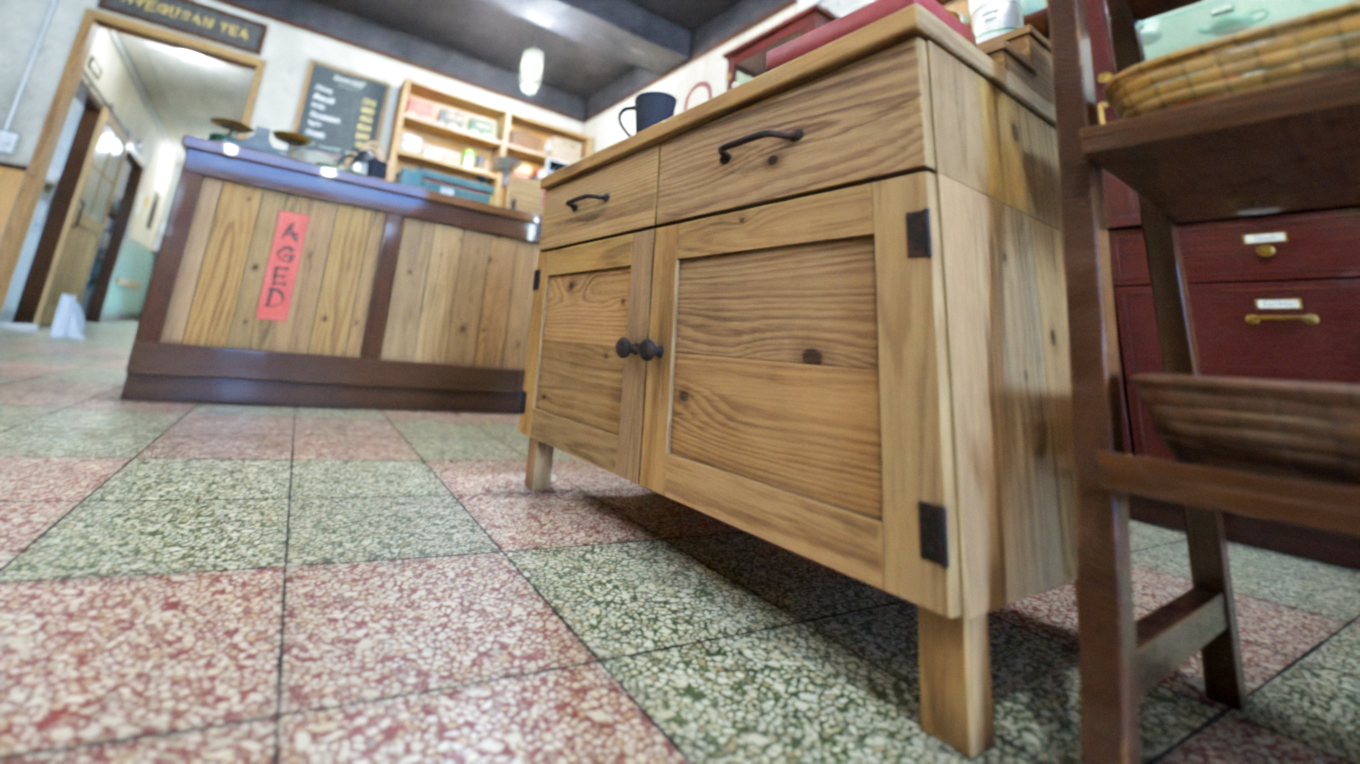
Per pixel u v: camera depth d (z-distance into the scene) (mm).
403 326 2166
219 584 618
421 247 2253
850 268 613
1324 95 393
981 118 641
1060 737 483
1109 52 1615
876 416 554
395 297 2167
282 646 514
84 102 4794
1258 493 350
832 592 775
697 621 652
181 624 529
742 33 3603
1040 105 733
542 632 592
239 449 1245
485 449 1545
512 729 436
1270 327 1227
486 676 503
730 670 553
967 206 585
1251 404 376
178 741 383
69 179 4802
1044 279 666
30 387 1720
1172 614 500
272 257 1959
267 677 466
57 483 881
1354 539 1100
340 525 845
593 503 1114
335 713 432
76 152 4856
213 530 769
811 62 693
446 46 4673
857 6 2751
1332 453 346
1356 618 816
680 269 863
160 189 8269
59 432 1207
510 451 1553
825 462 591
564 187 1261
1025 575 531
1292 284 1211
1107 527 433
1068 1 606
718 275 789
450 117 4470
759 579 799
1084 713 405
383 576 687
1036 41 823
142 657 471
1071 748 469
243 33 3870
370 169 2319
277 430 1500
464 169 4373
